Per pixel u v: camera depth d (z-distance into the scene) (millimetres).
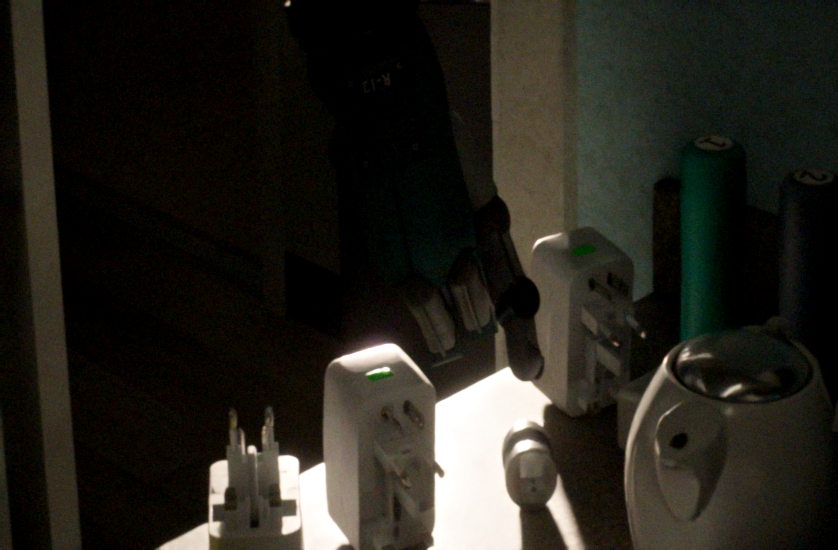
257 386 3659
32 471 2420
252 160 4628
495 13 1436
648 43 1335
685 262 1132
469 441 1186
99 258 4176
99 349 3808
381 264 972
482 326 1000
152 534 3223
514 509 1118
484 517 1112
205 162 4627
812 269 1069
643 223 1370
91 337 3853
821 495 943
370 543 1073
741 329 979
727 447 933
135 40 5425
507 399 1230
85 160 4664
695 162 1109
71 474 2415
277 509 1009
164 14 5617
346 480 1071
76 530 2436
